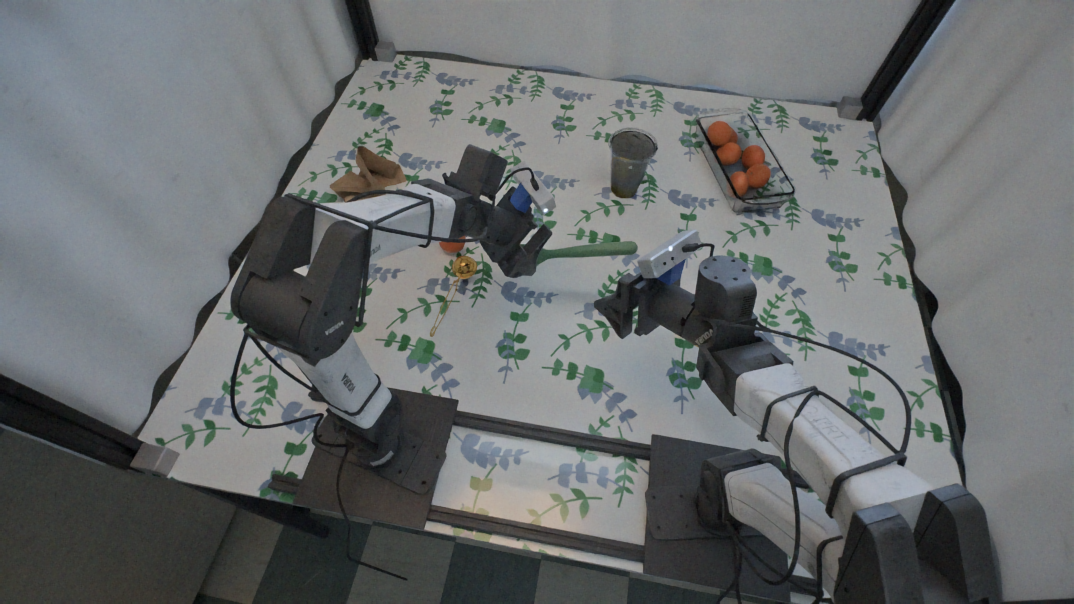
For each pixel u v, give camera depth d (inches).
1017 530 28.47
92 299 28.47
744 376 21.26
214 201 36.97
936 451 32.61
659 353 35.98
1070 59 29.41
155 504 44.71
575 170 45.29
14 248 24.26
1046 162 30.02
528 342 36.30
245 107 38.65
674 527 28.73
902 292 38.95
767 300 38.41
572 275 39.37
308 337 17.53
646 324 27.48
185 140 33.38
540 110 49.47
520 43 51.16
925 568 15.81
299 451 32.08
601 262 40.06
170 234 32.84
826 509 17.32
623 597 56.03
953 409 67.84
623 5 46.14
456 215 25.21
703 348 23.61
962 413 66.19
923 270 39.14
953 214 37.36
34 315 26.03
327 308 17.82
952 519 14.77
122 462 29.65
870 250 41.03
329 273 17.52
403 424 32.01
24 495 33.47
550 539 28.90
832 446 17.54
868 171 45.70
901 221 74.27
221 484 30.99
